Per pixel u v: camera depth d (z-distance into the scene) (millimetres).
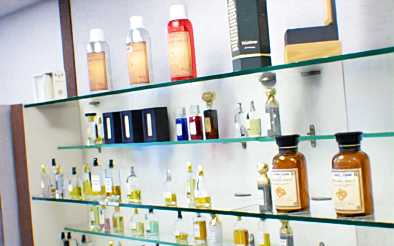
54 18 2683
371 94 1567
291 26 1745
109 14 2384
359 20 1585
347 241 1646
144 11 2225
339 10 1627
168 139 2095
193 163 2074
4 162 2463
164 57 2159
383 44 1539
